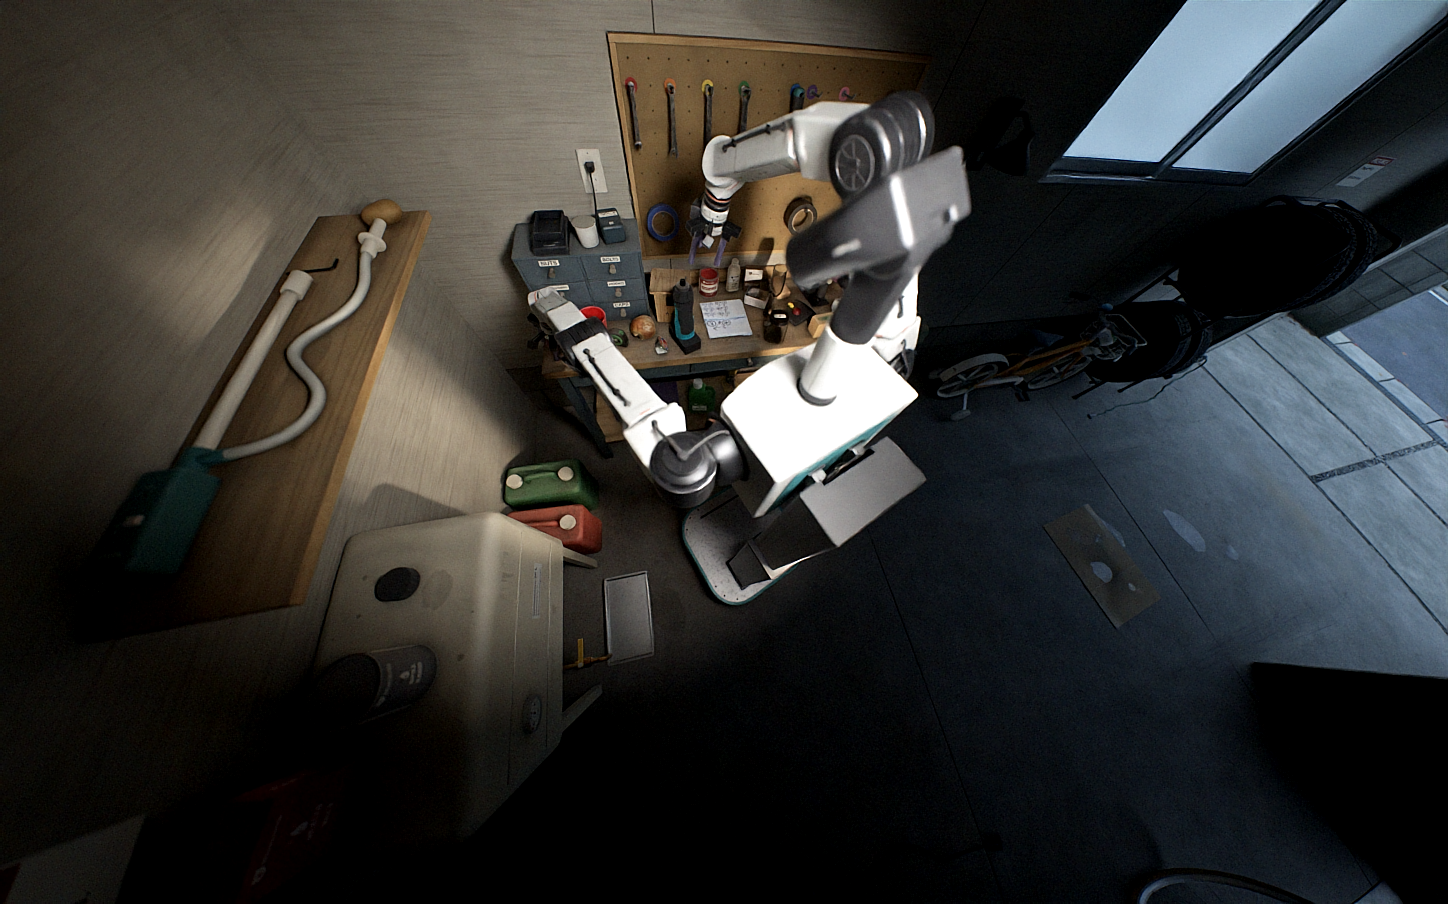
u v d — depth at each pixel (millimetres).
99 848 373
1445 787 1172
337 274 702
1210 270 1775
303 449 522
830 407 514
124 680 420
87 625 394
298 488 494
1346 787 1404
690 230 781
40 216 395
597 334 651
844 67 883
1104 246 1727
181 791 452
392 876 1133
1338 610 1865
